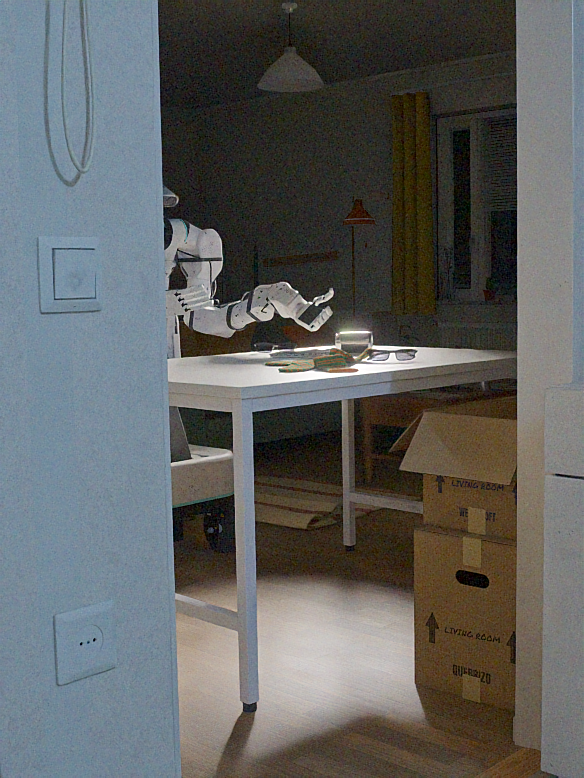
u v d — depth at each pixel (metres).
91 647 1.254
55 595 1.223
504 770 2.085
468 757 2.158
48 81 1.178
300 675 2.639
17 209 1.160
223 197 9.154
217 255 3.795
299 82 6.018
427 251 7.448
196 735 2.293
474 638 2.434
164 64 7.360
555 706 1.876
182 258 3.815
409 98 7.378
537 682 2.162
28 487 1.190
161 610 1.340
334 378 2.528
